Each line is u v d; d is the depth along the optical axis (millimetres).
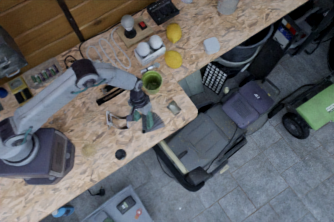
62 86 760
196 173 1308
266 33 1851
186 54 1335
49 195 1147
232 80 2333
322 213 1996
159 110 1249
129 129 1225
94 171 1172
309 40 1820
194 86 2067
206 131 1842
